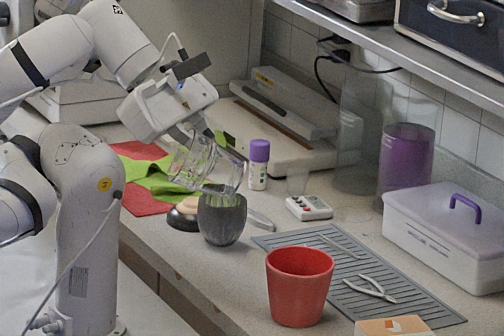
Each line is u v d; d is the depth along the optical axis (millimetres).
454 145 2671
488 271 2342
